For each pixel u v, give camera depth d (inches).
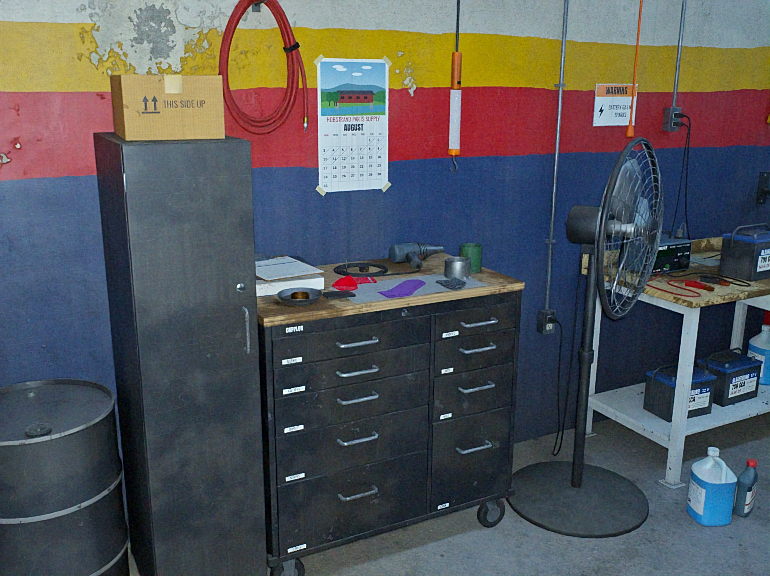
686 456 142.38
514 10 124.57
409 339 101.28
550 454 142.84
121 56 98.61
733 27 148.61
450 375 105.94
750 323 172.68
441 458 108.64
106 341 106.19
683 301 123.06
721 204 158.86
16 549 86.74
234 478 94.35
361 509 104.11
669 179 150.09
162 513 90.93
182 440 89.96
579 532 116.70
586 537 116.50
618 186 106.75
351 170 117.53
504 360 109.88
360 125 116.48
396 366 101.31
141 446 90.93
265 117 108.76
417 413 104.77
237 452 93.71
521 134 130.96
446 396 106.45
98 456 90.20
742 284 132.13
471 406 109.00
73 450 86.94
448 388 106.28
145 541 97.47
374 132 117.85
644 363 159.17
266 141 110.23
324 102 112.91
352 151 116.86
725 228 161.19
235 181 85.69
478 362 107.71
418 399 104.29
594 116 137.44
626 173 106.98
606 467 138.11
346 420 99.60
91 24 96.12
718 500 118.49
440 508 110.72
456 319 104.15
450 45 120.57
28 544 86.77
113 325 101.16
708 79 148.72
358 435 101.04
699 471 119.99
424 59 119.01
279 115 108.83
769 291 129.85
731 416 139.16
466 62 122.64
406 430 104.56
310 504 100.03
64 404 94.52
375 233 122.13
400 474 105.85
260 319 91.67
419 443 106.15
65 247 100.82
